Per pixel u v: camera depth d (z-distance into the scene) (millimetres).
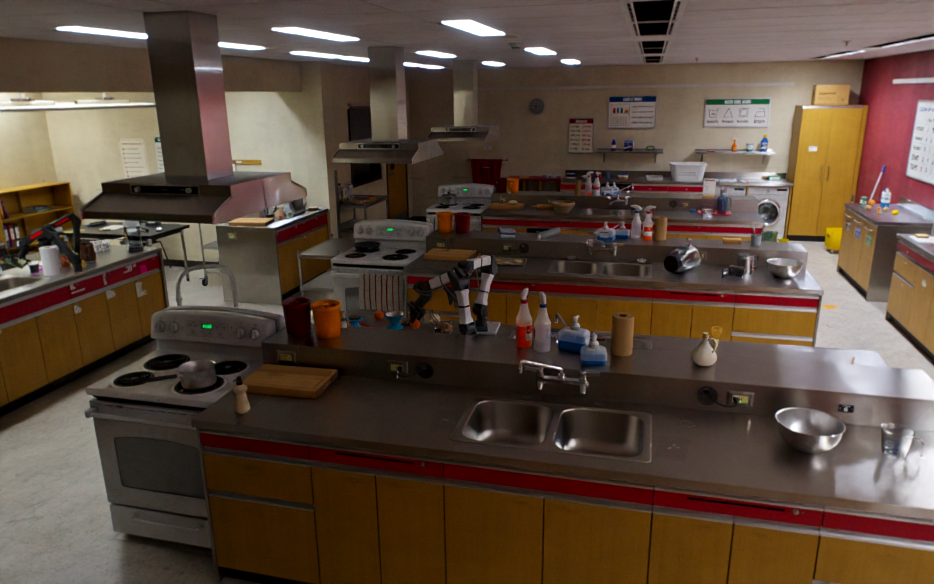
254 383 3438
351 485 3055
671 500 2676
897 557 2508
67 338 5783
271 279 7931
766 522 2617
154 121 9345
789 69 10812
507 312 5745
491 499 2887
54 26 4042
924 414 2934
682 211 8381
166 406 3492
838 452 2791
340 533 3146
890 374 3174
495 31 4864
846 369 3238
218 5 3201
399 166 12249
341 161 6112
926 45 7171
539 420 3268
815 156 10508
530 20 4087
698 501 2648
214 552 3381
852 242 8465
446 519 2974
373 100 6236
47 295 5562
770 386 3070
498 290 5729
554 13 3742
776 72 10870
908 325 6551
